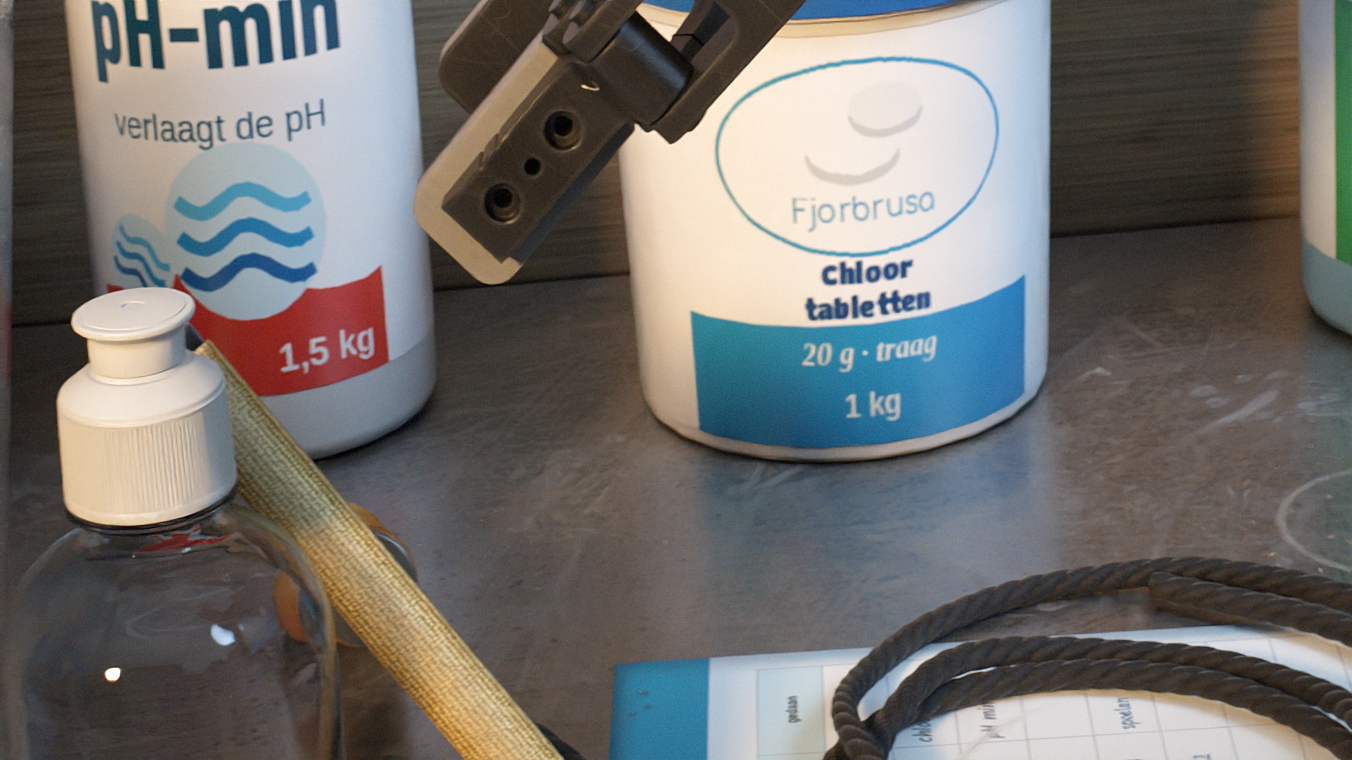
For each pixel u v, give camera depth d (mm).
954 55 881
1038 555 847
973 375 908
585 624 824
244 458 681
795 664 799
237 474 681
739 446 909
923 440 905
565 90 591
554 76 590
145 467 637
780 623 819
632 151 913
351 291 912
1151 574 822
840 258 886
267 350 905
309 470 685
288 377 908
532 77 597
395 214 921
